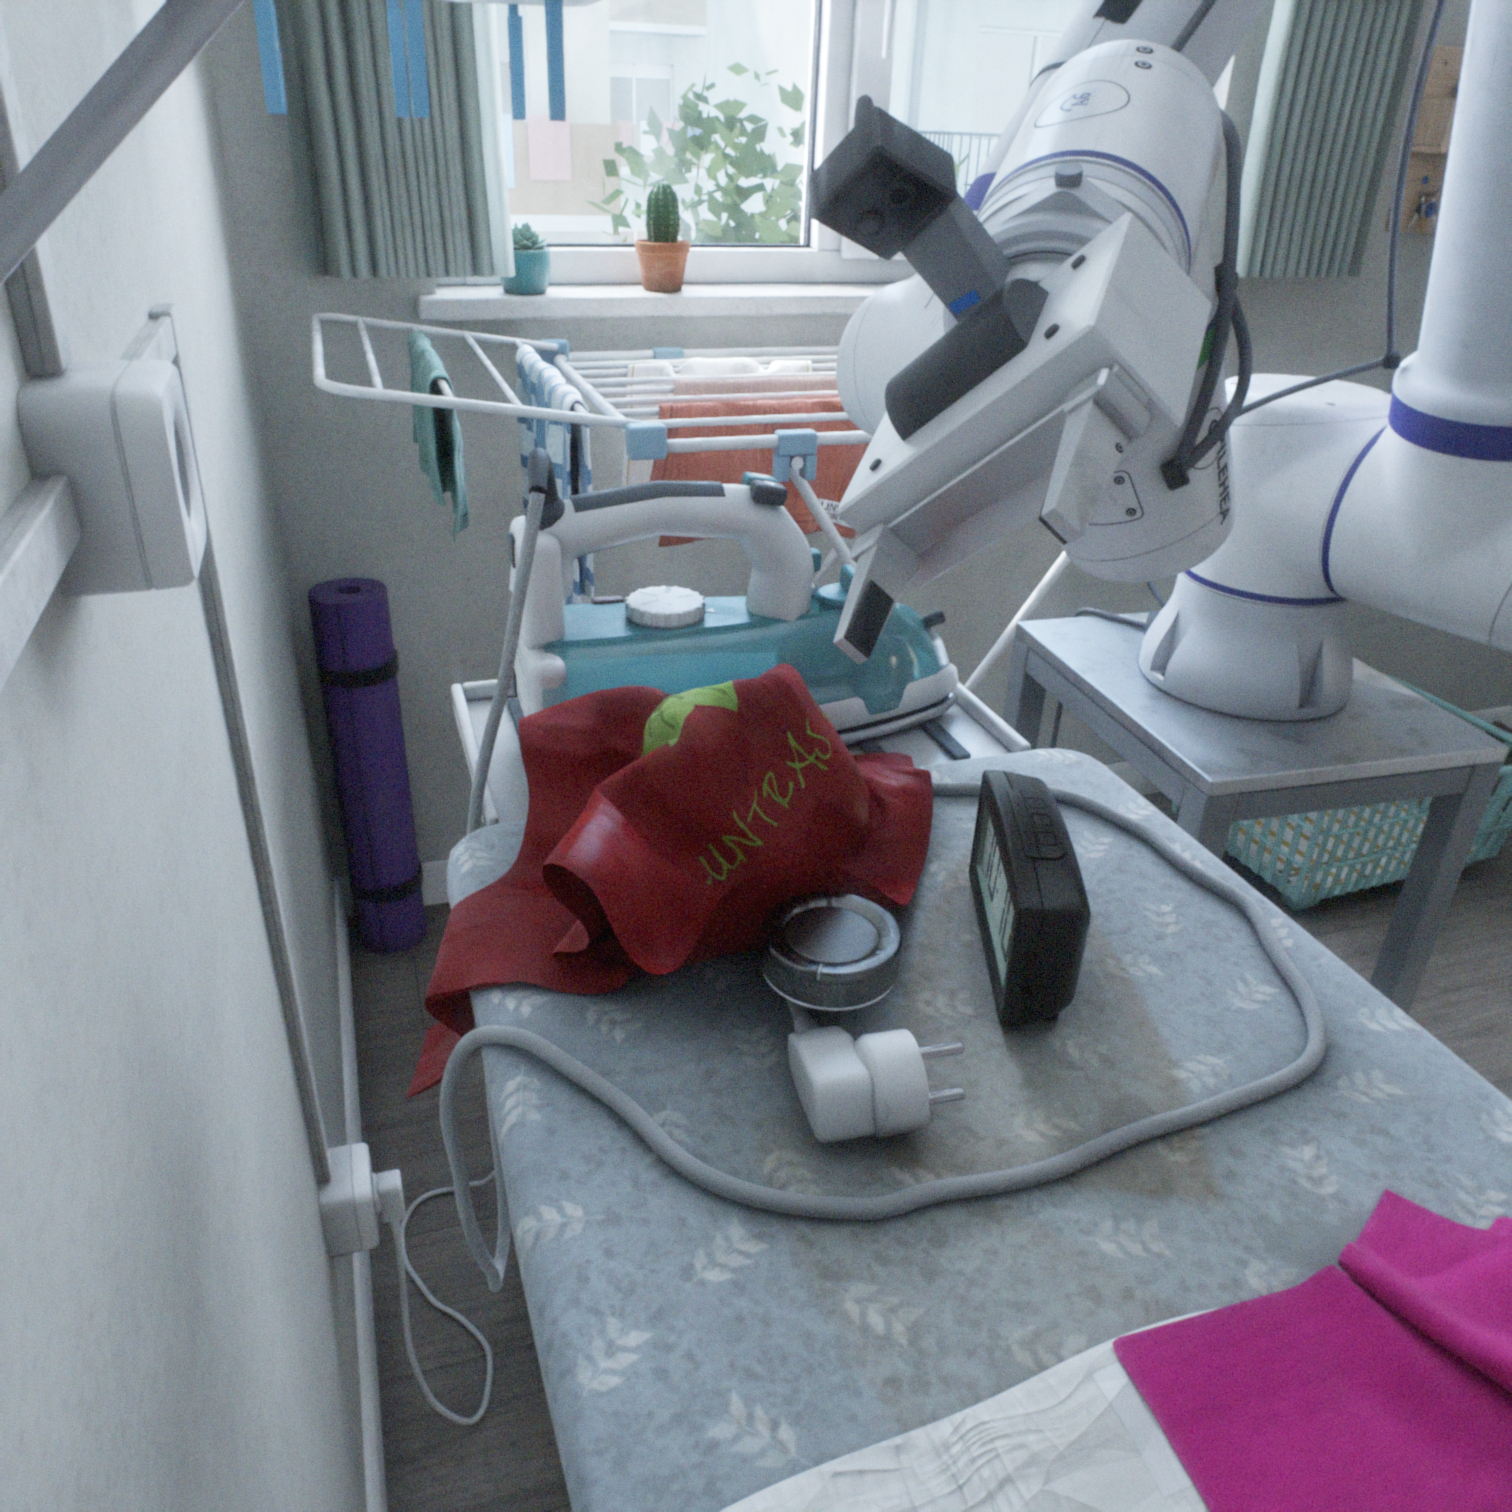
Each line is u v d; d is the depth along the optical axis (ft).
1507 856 7.758
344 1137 4.840
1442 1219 1.332
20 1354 0.937
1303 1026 1.631
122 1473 1.165
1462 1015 6.308
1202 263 1.826
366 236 5.085
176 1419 1.414
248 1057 2.431
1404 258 7.050
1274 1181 1.384
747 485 2.276
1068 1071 1.538
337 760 5.956
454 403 3.865
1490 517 2.913
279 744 4.177
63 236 1.629
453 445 4.424
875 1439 1.094
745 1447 1.084
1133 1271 1.268
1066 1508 1.037
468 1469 4.014
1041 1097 1.495
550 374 4.598
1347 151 6.366
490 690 2.602
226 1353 1.778
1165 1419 1.105
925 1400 1.130
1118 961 1.748
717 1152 1.398
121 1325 1.237
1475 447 2.841
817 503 4.485
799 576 2.322
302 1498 2.334
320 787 6.395
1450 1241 1.301
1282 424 3.309
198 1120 1.811
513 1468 4.023
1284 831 6.966
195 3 0.424
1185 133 1.747
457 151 5.033
